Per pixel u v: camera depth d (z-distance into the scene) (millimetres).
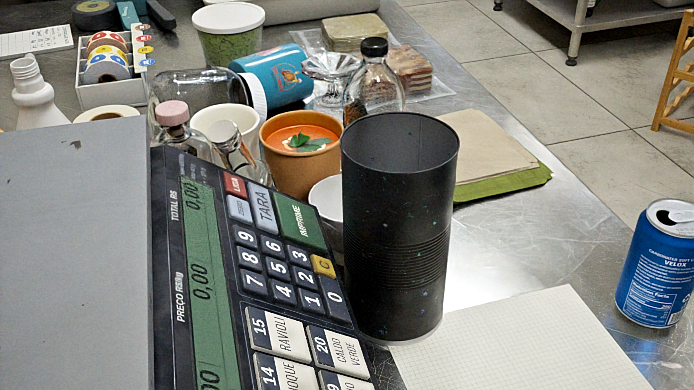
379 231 569
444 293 655
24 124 742
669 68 2164
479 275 725
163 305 435
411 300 613
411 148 630
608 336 652
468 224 795
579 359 630
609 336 652
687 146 2216
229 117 848
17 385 352
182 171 575
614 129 2310
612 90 2538
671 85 2197
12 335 380
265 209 600
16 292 408
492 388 605
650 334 654
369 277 606
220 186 593
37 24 1316
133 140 548
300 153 733
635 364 625
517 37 2946
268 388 420
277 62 971
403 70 1033
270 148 744
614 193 2014
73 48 1221
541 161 891
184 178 566
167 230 497
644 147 2215
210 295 464
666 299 626
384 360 634
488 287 710
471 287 710
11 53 1191
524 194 841
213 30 1087
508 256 748
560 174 875
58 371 359
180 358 402
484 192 834
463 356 635
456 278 721
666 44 2862
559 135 2284
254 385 421
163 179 550
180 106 711
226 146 616
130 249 438
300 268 555
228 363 421
